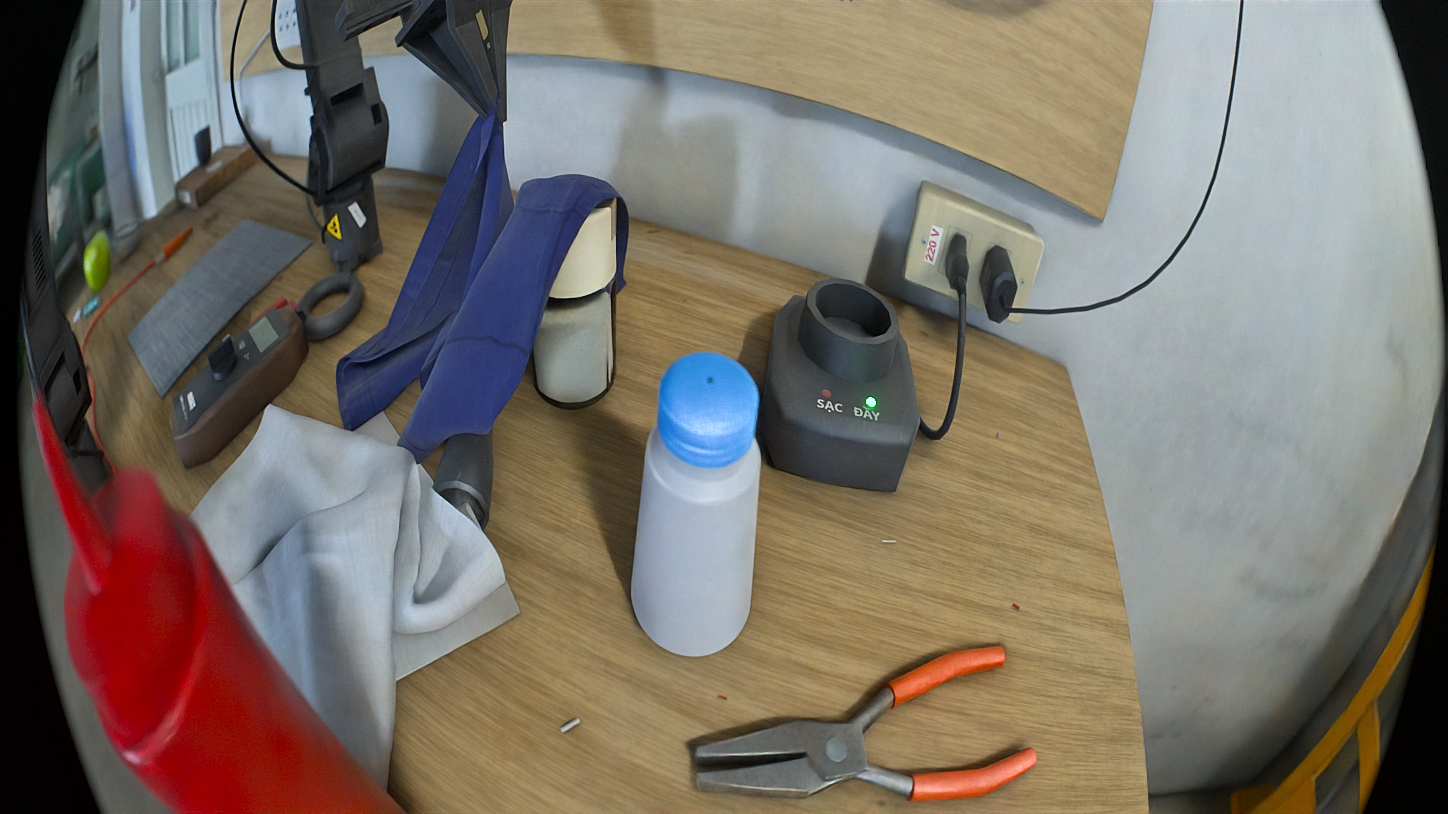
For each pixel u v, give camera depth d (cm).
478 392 27.4
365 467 26.5
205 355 31.7
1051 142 38.1
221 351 26.4
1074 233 42.4
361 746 16.5
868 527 31.9
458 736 20.0
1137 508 52.6
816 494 33.2
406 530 24.8
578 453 32.8
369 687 18.7
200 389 25.3
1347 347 30.4
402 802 17.0
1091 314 45.1
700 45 43.4
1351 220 24.7
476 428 27.5
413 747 18.9
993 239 41.9
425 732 19.6
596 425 34.6
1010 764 20.8
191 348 31.5
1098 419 49.6
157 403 26.3
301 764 8.0
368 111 37.3
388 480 24.6
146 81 75.4
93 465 15.9
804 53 41.5
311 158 35.8
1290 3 20.5
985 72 37.5
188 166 98.9
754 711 23.6
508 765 19.8
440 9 24.3
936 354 45.2
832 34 40.0
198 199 50.7
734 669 25.0
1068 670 25.5
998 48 36.2
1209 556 51.7
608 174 53.4
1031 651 26.5
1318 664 51.1
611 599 26.6
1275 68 25.0
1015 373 45.3
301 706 9.2
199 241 44.8
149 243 43.8
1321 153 24.9
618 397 36.6
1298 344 34.9
